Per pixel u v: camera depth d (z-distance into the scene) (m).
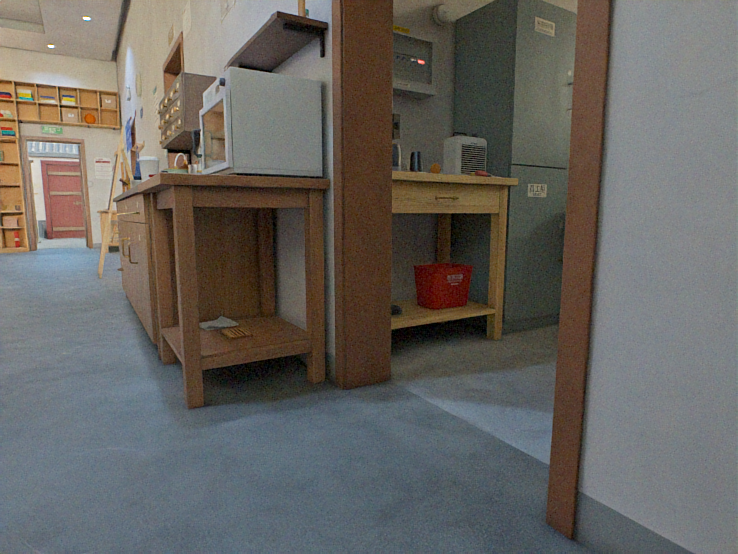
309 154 1.715
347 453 1.295
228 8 2.656
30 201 8.689
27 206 8.684
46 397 1.686
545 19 2.421
